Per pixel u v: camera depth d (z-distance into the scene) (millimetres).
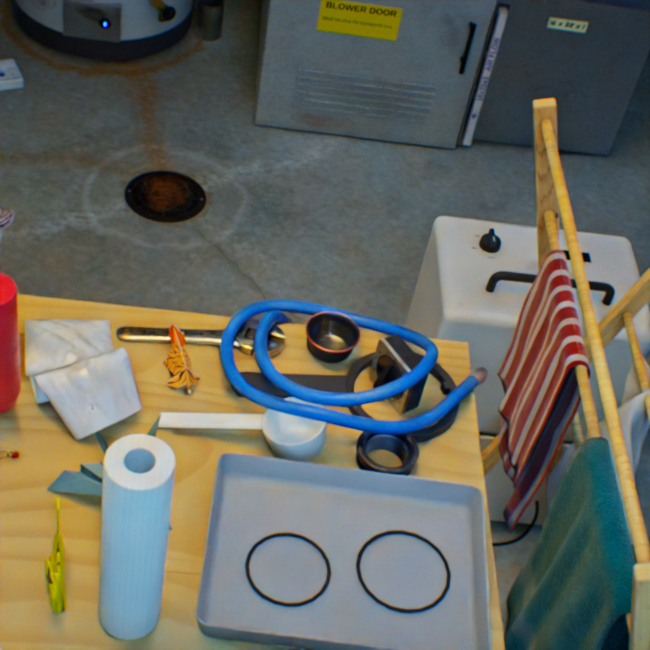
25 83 3170
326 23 2970
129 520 1051
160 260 2764
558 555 1405
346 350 1471
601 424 1752
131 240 2798
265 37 3007
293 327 1539
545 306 1598
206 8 3377
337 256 2868
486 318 1941
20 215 2800
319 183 3058
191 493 1330
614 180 3265
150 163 3011
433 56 3037
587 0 2980
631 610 1108
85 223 2815
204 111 3203
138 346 1474
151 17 3218
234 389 1441
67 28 3178
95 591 1225
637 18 3008
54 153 2981
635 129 3461
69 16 3153
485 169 3210
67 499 1299
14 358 1275
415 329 2174
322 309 1571
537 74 3122
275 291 2749
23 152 2966
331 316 1515
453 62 3050
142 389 1426
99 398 1348
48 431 1361
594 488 1341
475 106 3123
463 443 1443
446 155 3229
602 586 1277
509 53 3078
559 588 1411
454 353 1550
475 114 3141
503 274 1955
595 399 2071
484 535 1307
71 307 1504
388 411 1461
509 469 1779
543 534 1502
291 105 3140
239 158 3081
